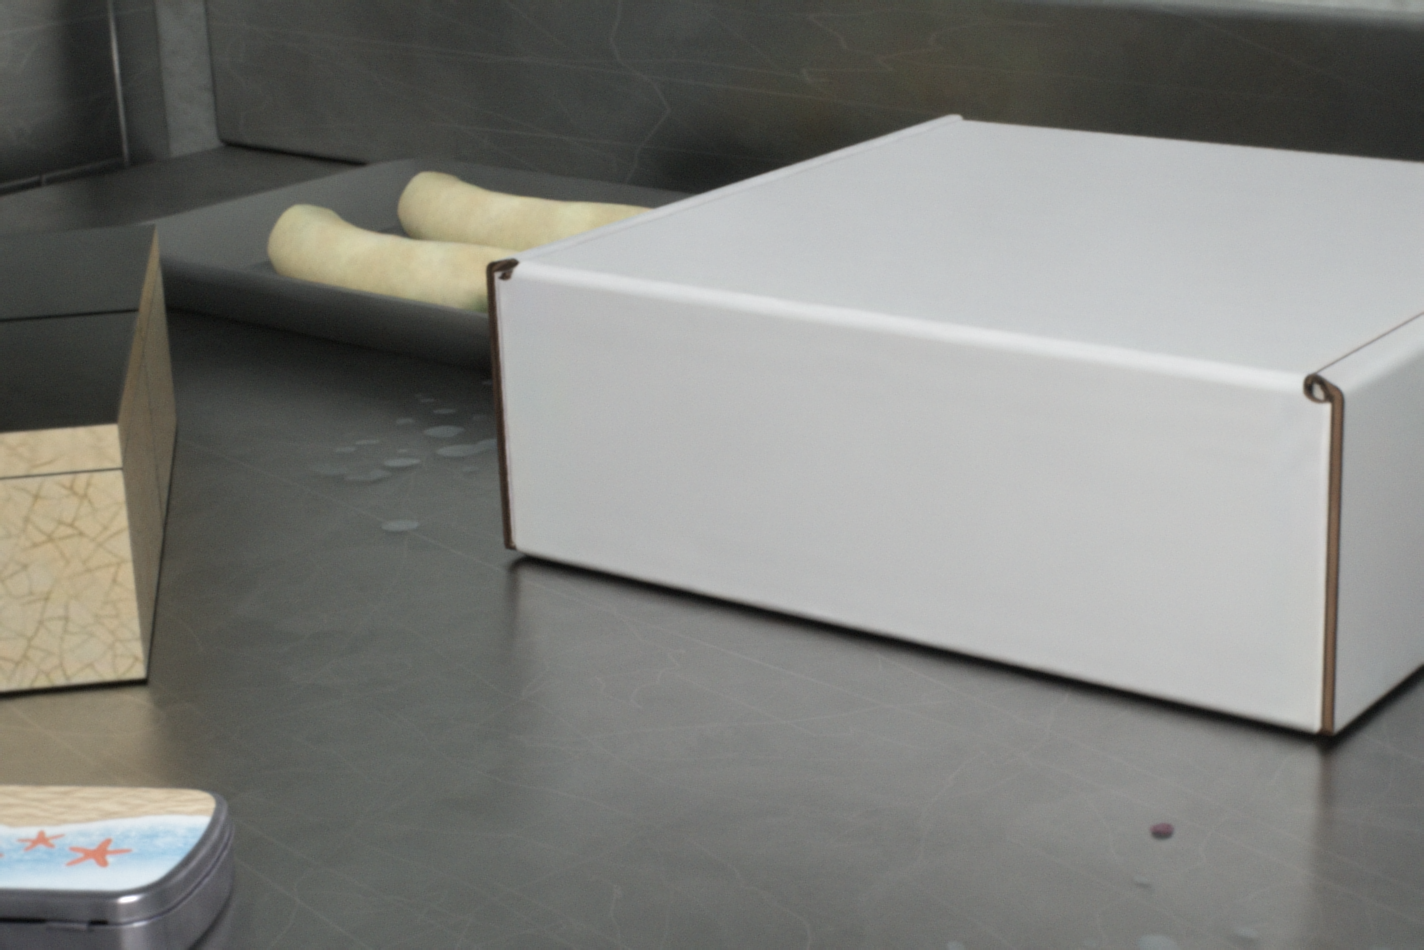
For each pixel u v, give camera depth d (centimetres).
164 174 125.6
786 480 67.3
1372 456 59.2
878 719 62.4
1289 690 60.3
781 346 66.3
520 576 72.5
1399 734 60.5
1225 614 60.8
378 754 61.7
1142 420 60.7
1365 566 59.8
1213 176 77.5
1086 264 68.3
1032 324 63.1
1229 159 79.6
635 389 69.5
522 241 100.1
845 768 59.9
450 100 120.9
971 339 62.9
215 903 53.9
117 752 62.4
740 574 69.0
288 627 69.6
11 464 64.3
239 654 67.9
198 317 100.2
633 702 64.0
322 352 94.8
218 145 135.6
